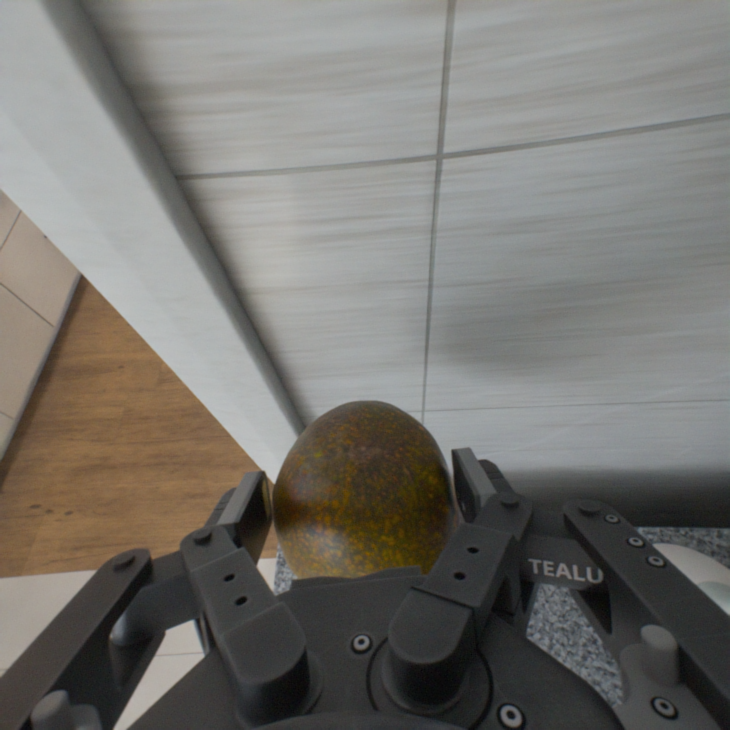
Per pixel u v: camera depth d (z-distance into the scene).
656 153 0.158
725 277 0.211
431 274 0.203
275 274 0.202
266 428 0.313
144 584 0.124
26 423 1.519
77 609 0.112
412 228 0.181
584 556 0.121
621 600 0.102
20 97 0.127
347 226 0.179
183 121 0.145
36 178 0.148
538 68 0.134
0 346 1.402
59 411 1.531
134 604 0.123
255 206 0.171
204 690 0.087
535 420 0.340
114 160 0.141
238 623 0.092
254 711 0.078
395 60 0.131
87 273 0.186
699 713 0.082
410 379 0.285
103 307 1.748
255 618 0.090
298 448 0.167
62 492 1.388
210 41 0.128
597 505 0.123
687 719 0.081
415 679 0.077
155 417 1.487
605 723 0.075
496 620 0.094
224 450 1.406
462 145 0.152
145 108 0.142
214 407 0.290
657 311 0.230
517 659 0.085
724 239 0.192
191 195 0.167
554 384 0.293
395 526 0.150
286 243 0.186
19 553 1.311
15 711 0.089
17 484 1.415
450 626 0.082
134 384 1.560
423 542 0.154
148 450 1.430
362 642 0.091
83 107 0.128
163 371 1.577
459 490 0.166
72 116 0.130
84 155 0.140
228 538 0.130
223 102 0.140
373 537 0.148
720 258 0.201
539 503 0.541
